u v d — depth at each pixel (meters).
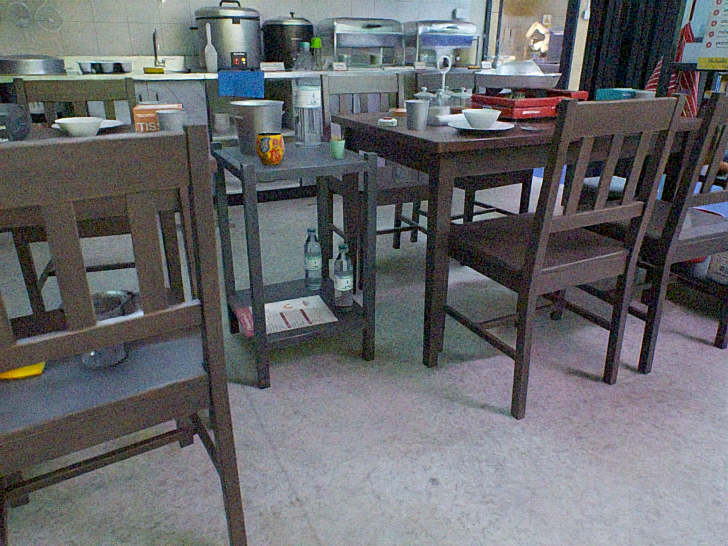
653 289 1.662
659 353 1.863
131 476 1.317
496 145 1.525
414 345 1.908
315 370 1.757
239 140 1.641
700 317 2.117
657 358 1.833
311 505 1.235
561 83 5.274
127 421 0.894
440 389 1.660
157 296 0.834
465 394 1.637
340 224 3.235
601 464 1.361
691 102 2.292
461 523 1.190
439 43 3.969
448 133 1.589
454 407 1.577
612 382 1.684
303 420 1.519
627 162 3.176
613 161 1.338
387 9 4.174
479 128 1.608
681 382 1.700
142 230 0.777
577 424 1.507
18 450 0.814
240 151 1.667
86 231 1.841
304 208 3.560
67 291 0.757
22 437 0.808
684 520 1.199
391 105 4.461
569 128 1.208
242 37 3.292
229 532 1.079
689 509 1.228
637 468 1.348
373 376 1.726
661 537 1.157
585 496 1.263
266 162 1.494
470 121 1.601
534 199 3.797
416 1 4.256
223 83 3.207
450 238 1.647
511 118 1.819
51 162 0.675
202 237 0.822
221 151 1.692
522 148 1.635
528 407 1.578
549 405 1.587
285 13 3.851
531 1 9.837
